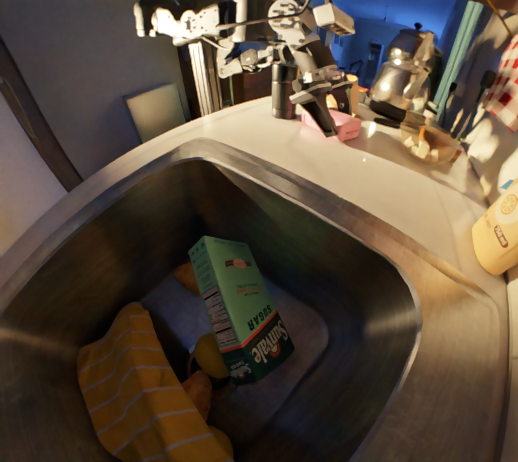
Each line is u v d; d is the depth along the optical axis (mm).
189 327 249
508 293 88
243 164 202
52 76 755
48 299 132
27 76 560
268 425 157
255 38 203
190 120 2441
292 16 142
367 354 128
